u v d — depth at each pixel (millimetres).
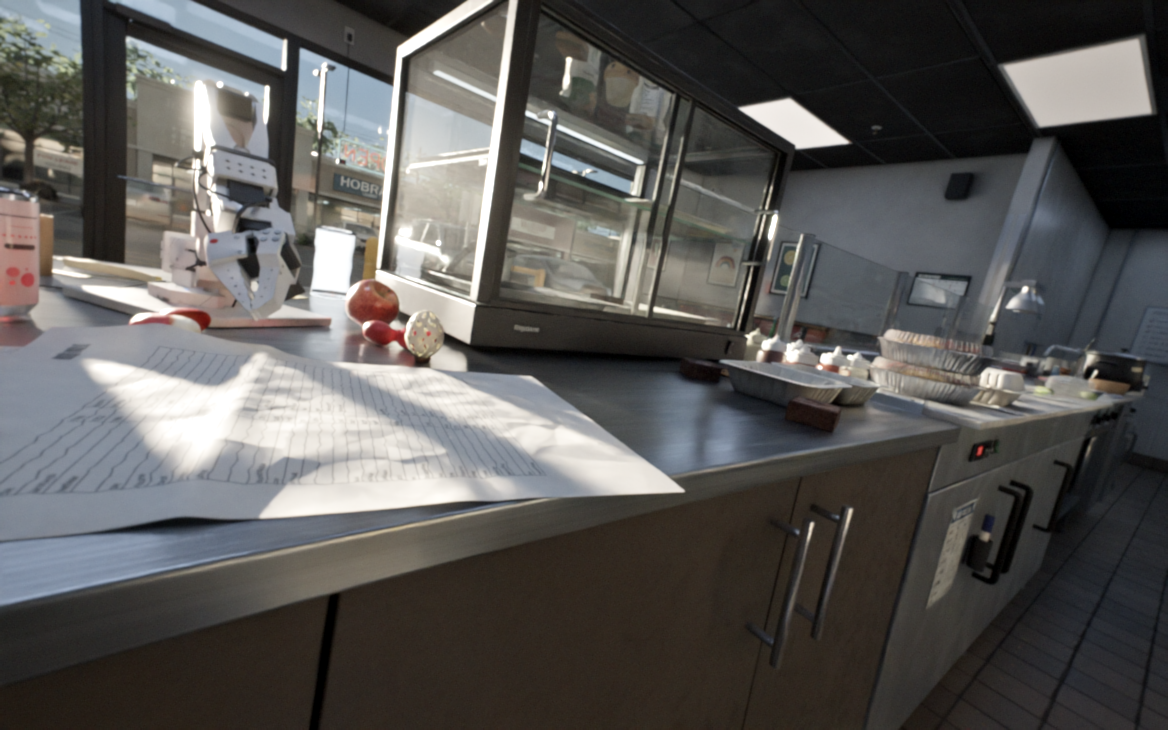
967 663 1758
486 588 318
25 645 174
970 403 1134
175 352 431
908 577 959
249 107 581
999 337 4679
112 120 3521
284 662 249
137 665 212
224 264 474
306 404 371
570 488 319
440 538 262
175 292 616
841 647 805
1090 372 3643
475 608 316
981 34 2984
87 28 3339
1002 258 4331
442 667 310
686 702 521
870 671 938
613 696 435
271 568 213
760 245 1118
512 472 324
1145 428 6285
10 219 450
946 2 2768
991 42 3044
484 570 313
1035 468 1580
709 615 513
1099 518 3791
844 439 609
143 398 333
